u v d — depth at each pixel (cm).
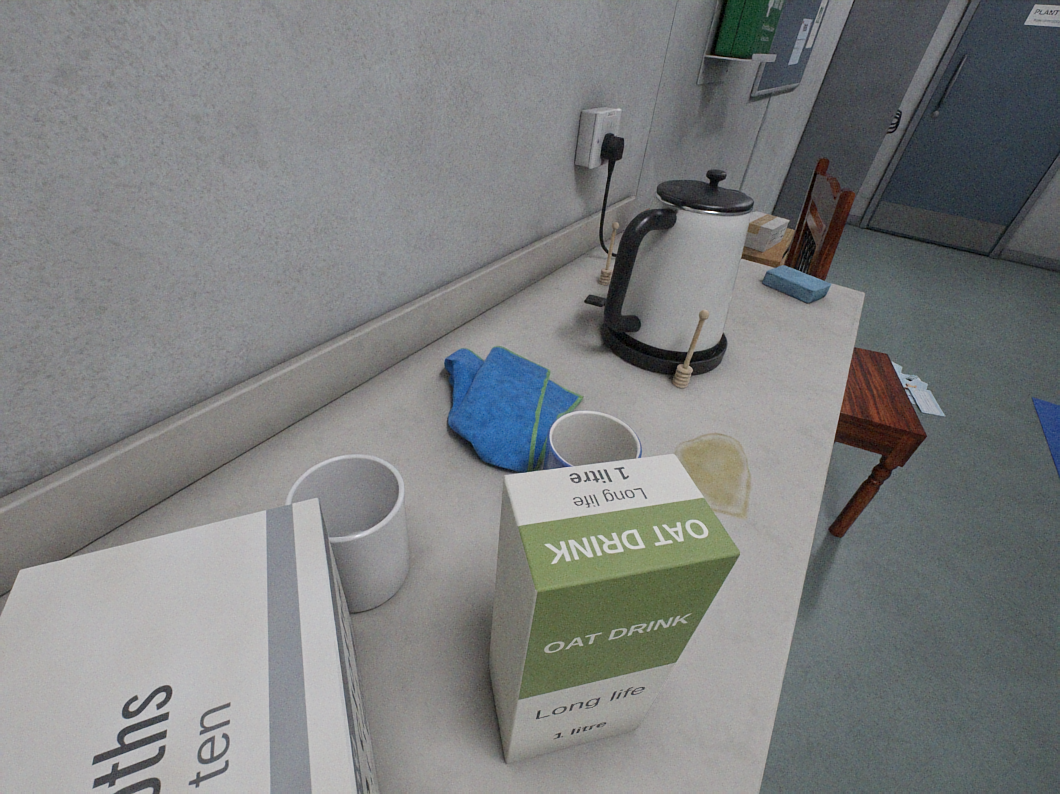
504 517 23.3
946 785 105.3
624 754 31.1
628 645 23.3
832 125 308.3
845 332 80.5
